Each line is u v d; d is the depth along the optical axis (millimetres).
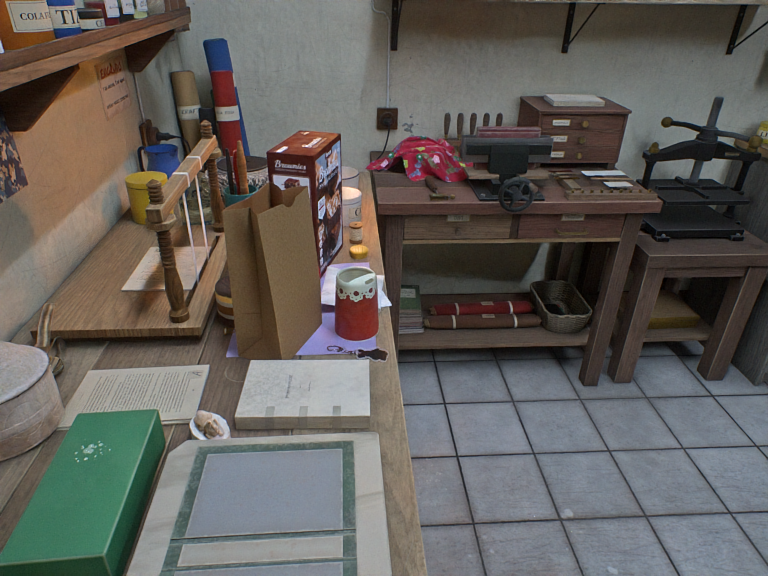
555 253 2710
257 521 650
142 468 714
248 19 2111
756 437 2154
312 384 903
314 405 860
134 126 1664
